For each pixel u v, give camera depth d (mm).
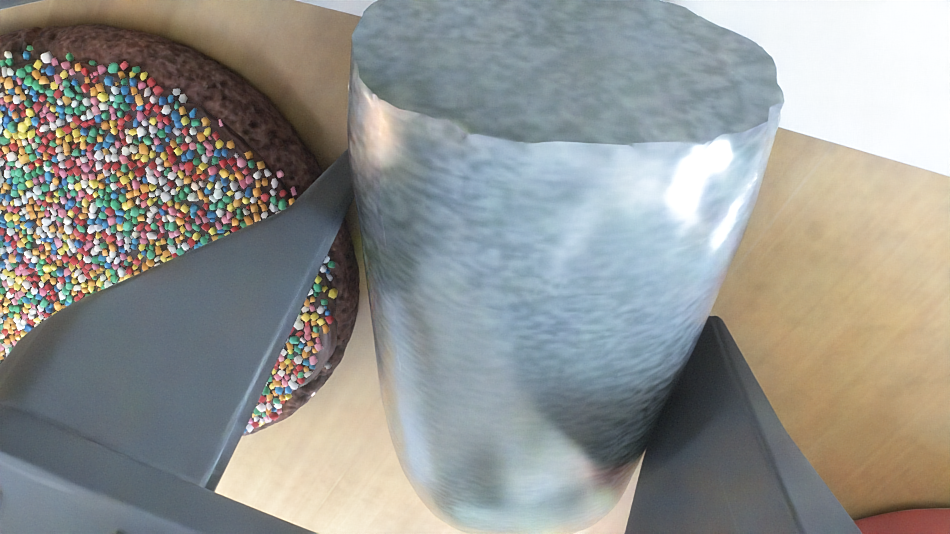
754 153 118
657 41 128
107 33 153
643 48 126
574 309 124
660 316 129
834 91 146
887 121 147
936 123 146
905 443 182
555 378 133
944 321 166
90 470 76
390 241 124
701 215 119
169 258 167
